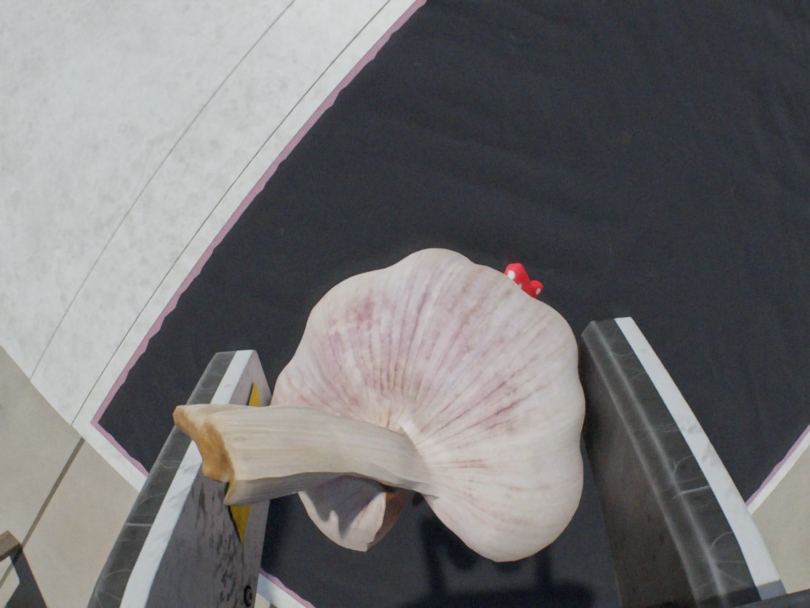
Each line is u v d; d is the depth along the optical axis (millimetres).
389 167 292
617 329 88
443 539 311
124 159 303
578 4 275
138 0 293
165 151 301
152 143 301
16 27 300
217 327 308
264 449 55
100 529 1121
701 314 287
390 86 288
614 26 274
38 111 305
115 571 53
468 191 290
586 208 287
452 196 291
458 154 289
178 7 291
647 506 61
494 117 285
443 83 285
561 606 311
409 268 91
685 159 279
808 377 285
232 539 76
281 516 317
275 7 288
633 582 66
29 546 1150
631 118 280
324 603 322
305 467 58
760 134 273
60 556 1143
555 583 309
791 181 275
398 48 285
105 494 1109
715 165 278
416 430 80
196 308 308
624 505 71
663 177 281
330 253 299
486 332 81
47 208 310
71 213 309
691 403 293
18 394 1103
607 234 287
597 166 284
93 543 1128
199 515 66
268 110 294
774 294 282
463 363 79
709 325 287
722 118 274
